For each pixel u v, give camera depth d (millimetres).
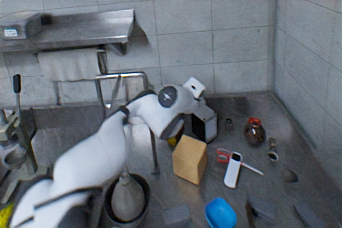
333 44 793
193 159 987
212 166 1059
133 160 1129
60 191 503
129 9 1213
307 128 997
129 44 1268
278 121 1204
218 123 1300
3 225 845
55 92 1364
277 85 1243
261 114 1308
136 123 1358
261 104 1292
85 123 1373
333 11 779
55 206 485
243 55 1256
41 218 470
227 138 1197
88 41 979
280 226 818
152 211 905
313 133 957
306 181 955
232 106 1303
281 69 1181
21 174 1102
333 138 838
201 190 962
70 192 489
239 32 1225
